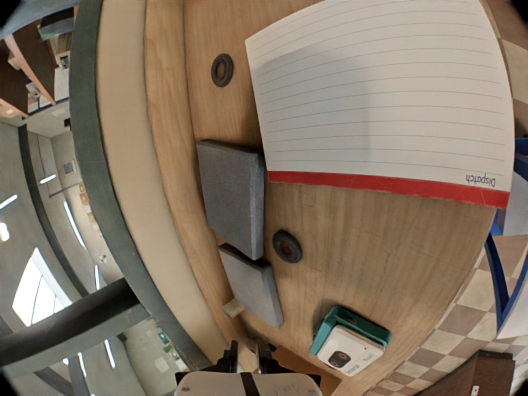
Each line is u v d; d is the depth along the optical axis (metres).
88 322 0.211
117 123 0.217
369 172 0.125
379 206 0.139
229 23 0.166
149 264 0.297
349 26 0.089
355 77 0.105
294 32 0.117
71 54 0.117
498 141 0.051
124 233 0.251
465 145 0.070
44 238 1.884
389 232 0.139
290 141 0.164
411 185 0.105
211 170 0.255
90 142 0.188
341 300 0.201
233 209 0.249
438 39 0.054
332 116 0.129
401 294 0.143
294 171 0.172
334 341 0.185
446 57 0.057
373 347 0.148
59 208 3.185
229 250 0.319
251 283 0.294
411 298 0.135
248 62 0.174
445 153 0.082
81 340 0.179
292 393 0.082
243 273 0.300
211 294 0.394
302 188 0.189
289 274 0.253
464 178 0.076
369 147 0.119
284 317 0.310
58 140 3.372
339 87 0.116
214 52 0.201
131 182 0.255
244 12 0.147
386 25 0.072
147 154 0.265
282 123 0.162
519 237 0.348
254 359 0.603
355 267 0.174
